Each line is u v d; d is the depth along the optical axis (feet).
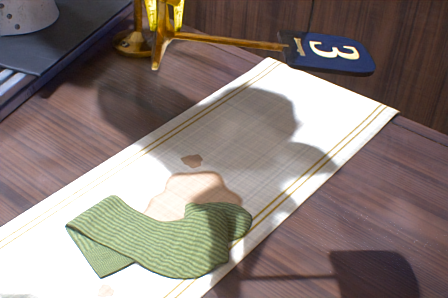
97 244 2.337
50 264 2.269
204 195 2.591
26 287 2.182
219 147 2.858
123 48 3.515
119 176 2.673
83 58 3.493
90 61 3.467
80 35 3.386
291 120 3.047
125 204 2.494
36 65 3.117
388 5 4.652
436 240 2.418
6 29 3.348
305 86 3.293
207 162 2.767
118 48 3.522
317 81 3.323
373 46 4.885
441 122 4.775
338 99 3.197
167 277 2.232
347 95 3.219
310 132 2.970
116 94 3.202
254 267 2.285
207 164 2.756
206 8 5.903
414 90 4.812
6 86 2.990
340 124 3.028
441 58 4.553
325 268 2.289
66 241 2.363
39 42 3.311
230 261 2.299
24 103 3.115
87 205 2.524
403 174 2.738
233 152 2.830
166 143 2.869
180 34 1.740
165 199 2.565
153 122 3.010
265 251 2.350
